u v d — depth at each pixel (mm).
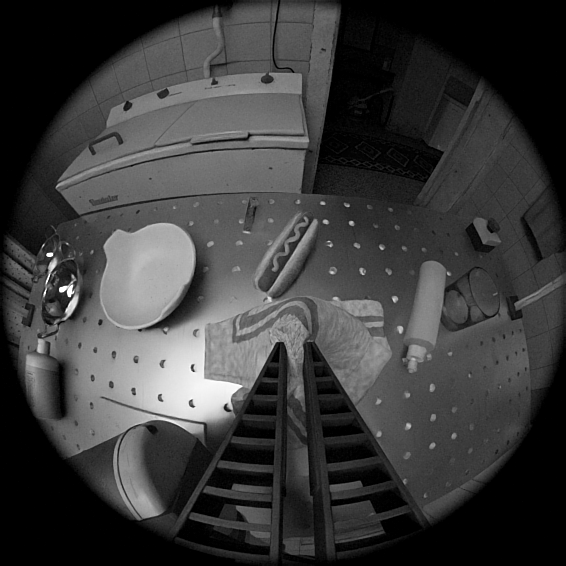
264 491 184
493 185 675
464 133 709
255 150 366
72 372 222
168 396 235
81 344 255
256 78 456
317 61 425
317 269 328
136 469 51
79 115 405
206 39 323
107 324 270
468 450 188
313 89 529
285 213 377
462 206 951
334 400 66
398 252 351
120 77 348
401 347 277
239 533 63
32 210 615
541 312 425
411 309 304
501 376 242
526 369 240
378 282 323
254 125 344
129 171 366
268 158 385
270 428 59
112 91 387
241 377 216
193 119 375
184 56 365
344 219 377
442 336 284
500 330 285
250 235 352
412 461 197
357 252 346
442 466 183
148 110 462
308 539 480
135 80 389
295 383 98
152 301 285
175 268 310
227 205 383
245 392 185
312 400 65
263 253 337
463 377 251
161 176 400
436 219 401
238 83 458
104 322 271
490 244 338
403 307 305
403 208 405
